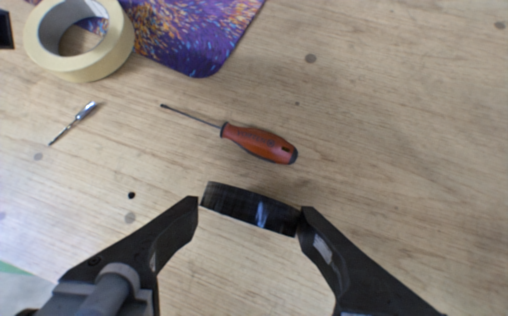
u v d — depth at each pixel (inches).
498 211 7.81
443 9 10.66
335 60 9.93
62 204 8.21
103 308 2.95
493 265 7.31
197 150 8.75
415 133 8.77
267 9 10.97
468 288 7.12
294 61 9.97
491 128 8.76
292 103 9.30
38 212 8.14
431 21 10.47
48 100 9.62
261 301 7.10
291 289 7.19
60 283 3.66
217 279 7.32
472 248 7.47
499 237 7.56
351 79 9.61
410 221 7.76
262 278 7.30
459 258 7.38
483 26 10.28
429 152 8.51
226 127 8.13
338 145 8.68
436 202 7.94
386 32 10.35
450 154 8.47
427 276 7.24
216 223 7.88
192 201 6.23
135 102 9.49
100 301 3.00
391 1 10.92
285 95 9.43
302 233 5.95
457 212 7.82
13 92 9.77
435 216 7.79
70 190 8.36
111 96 9.61
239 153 8.67
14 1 11.45
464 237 7.58
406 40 10.17
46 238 7.85
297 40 10.33
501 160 8.36
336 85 9.53
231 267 7.43
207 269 7.42
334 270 4.78
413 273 7.27
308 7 10.95
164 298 7.19
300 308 7.02
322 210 7.93
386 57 9.92
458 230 7.64
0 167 8.71
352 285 3.92
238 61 10.03
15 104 9.58
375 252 7.47
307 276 7.29
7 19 6.08
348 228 7.73
